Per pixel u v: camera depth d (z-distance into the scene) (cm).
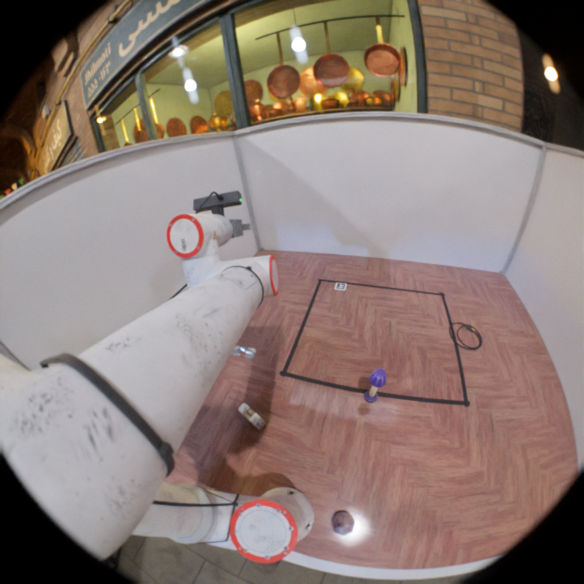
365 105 198.0
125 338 8.5
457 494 27.1
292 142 89.5
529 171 53.8
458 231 88.2
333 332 77.5
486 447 33.7
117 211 48.6
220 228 39.4
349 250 118.9
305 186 102.9
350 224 108.6
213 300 16.7
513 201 66.1
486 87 44.3
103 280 47.5
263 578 38.4
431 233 94.9
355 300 89.9
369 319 80.1
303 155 92.4
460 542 16.2
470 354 58.4
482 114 53.4
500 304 72.6
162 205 64.8
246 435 49.8
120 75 79.6
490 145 57.4
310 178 99.3
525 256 69.1
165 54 72.8
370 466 39.5
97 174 39.2
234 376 66.3
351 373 62.8
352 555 21.8
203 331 13.0
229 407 57.1
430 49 44.3
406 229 99.0
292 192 107.3
